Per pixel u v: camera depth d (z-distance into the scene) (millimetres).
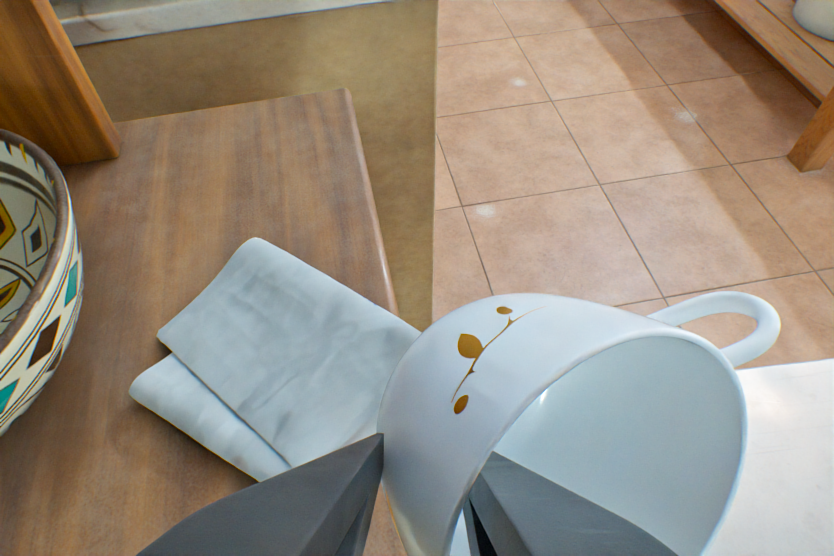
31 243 353
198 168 427
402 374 147
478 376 121
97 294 360
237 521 82
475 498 115
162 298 355
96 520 275
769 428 338
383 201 882
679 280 1412
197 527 79
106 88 656
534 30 2130
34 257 351
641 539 79
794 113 1775
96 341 338
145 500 280
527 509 90
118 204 408
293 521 83
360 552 118
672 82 1899
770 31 1705
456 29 2159
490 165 1694
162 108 690
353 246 373
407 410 135
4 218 359
